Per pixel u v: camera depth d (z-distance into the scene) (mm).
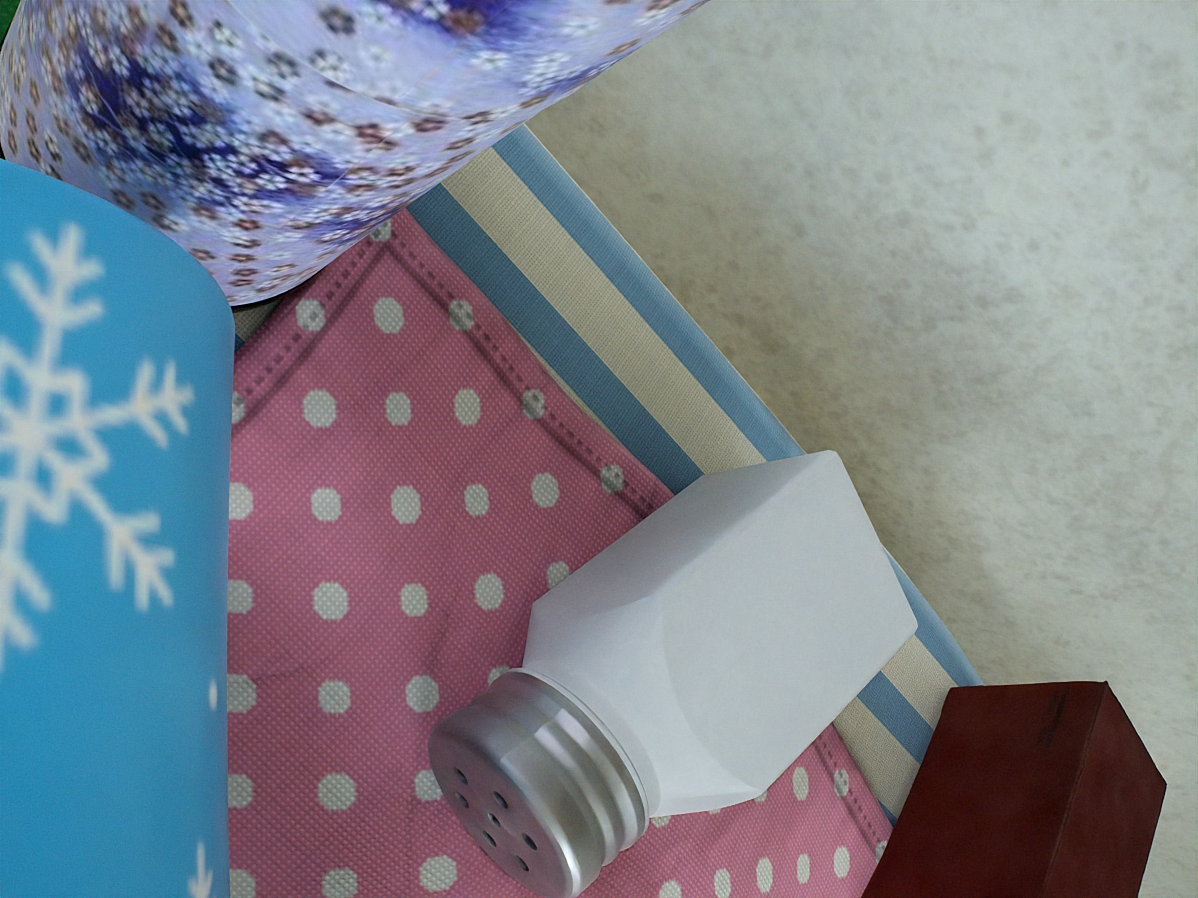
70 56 143
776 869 260
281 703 195
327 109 130
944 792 285
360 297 221
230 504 196
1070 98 257
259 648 194
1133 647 396
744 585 206
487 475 232
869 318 344
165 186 153
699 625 199
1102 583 379
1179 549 348
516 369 239
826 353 364
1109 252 283
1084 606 393
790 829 266
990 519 384
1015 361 327
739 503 222
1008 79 262
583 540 244
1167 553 352
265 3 115
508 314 244
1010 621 421
